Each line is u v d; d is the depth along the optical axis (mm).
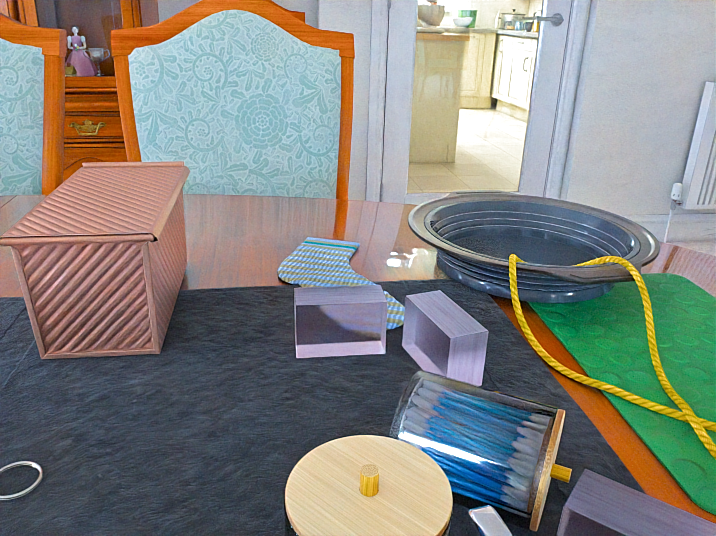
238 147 1062
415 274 669
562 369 486
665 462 389
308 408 432
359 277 639
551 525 336
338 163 1125
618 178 2800
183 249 637
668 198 2888
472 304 595
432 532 221
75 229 445
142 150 1045
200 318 552
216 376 466
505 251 726
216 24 1040
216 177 1062
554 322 568
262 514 339
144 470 368
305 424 415
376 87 2506
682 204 2823
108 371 467
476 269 611
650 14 2508
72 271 451
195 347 505
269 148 1074
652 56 2585
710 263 725
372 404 439
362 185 2687
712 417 435
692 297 628
